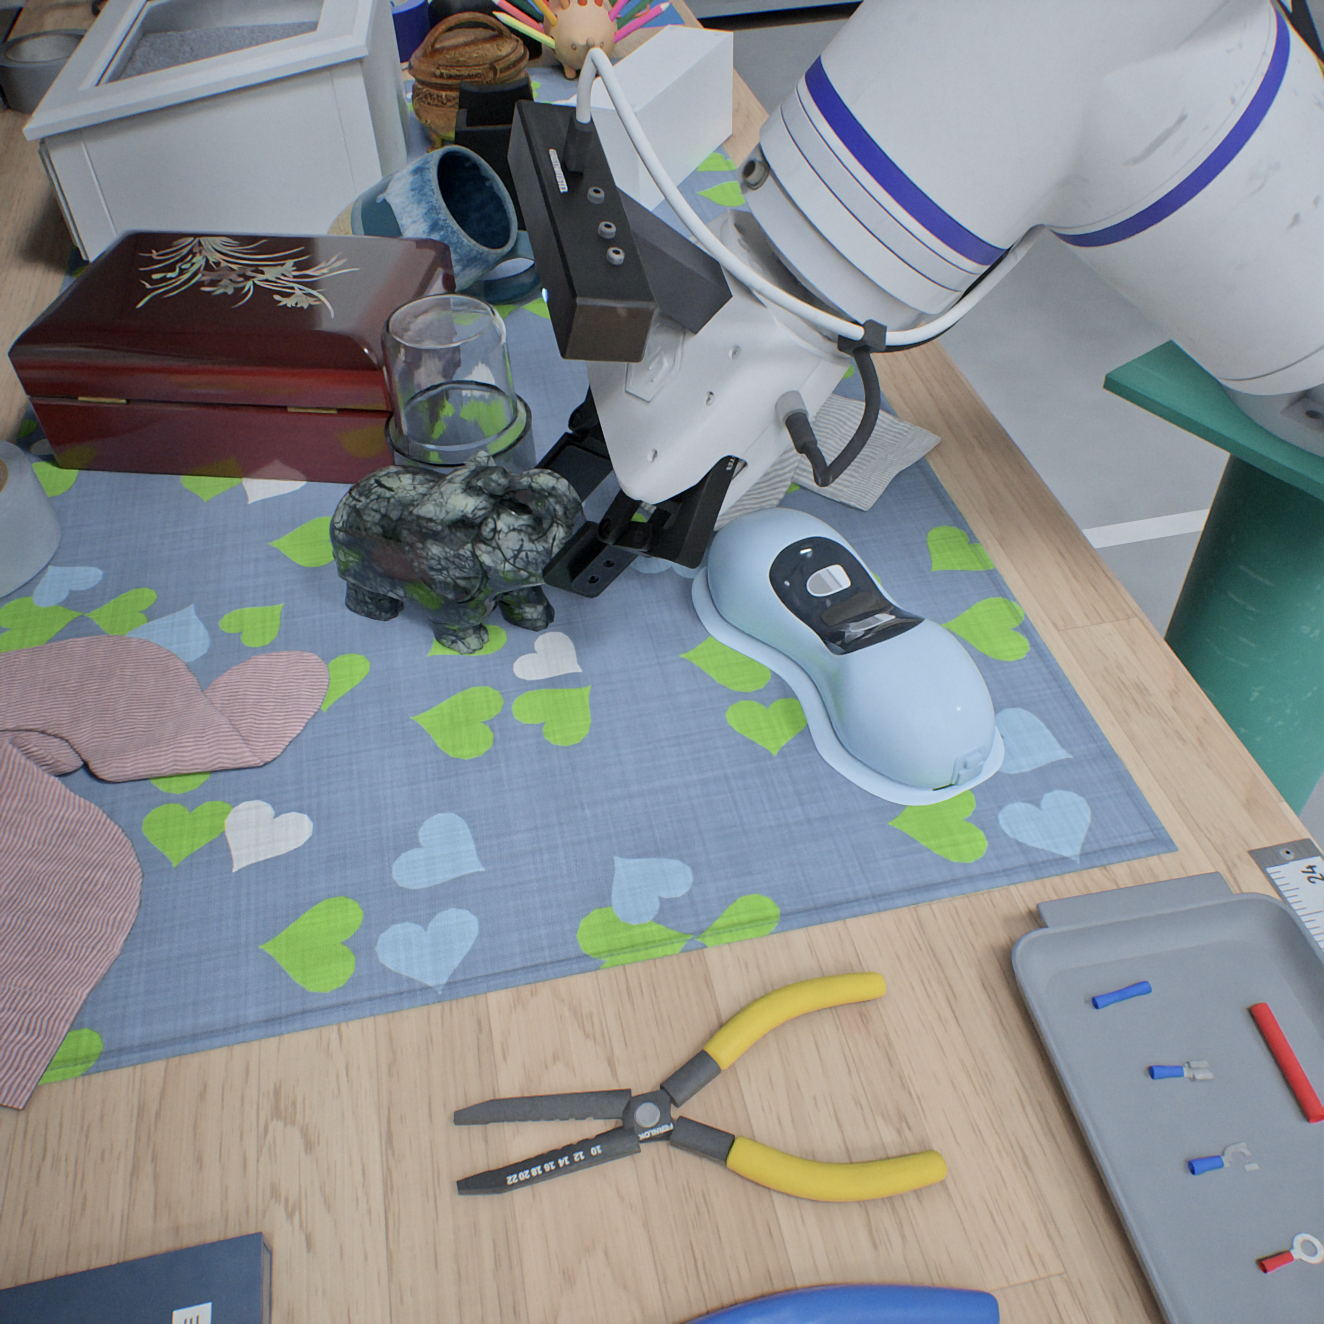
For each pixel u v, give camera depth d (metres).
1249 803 0.549
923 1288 0.398
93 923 0.517
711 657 0.625
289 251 0.761
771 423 0.486
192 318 0.703
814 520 0.620
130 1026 0.486
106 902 0.525
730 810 0.554
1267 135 0.413
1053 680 0.606
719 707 0.600
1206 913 0.494
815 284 0.446
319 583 0.677
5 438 0.793
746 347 0.468
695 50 1.021
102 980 0.501
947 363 0.822
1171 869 0.525
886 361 0.827
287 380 0.693
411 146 1.113
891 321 0.461
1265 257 0.439
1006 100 0.396
